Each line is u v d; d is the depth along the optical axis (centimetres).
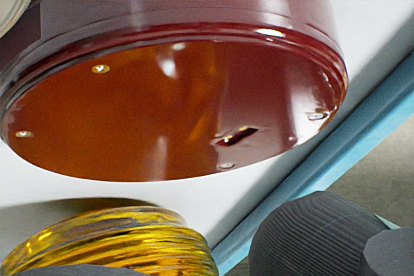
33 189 31.3
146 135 21.7
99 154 22.6
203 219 38.1
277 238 12.6
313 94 20.5
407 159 70.2
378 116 25.9
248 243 38.6
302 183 31.8
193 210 36.5
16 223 35.1
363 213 12.7
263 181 33.9
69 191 32.0
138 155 23.1
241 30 17.4
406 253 11.2
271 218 13.1
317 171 30.4
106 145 22.1
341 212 12.5
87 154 22.5
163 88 19.1
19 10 11.0
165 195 34.0
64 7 17.7
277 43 17.9
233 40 17.4
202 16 17.1
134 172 24.4
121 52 17.2
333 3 20.9
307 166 31.3
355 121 27.4
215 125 21.7
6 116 19.5
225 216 38.1
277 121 21.9
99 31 17.1
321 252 11.9
